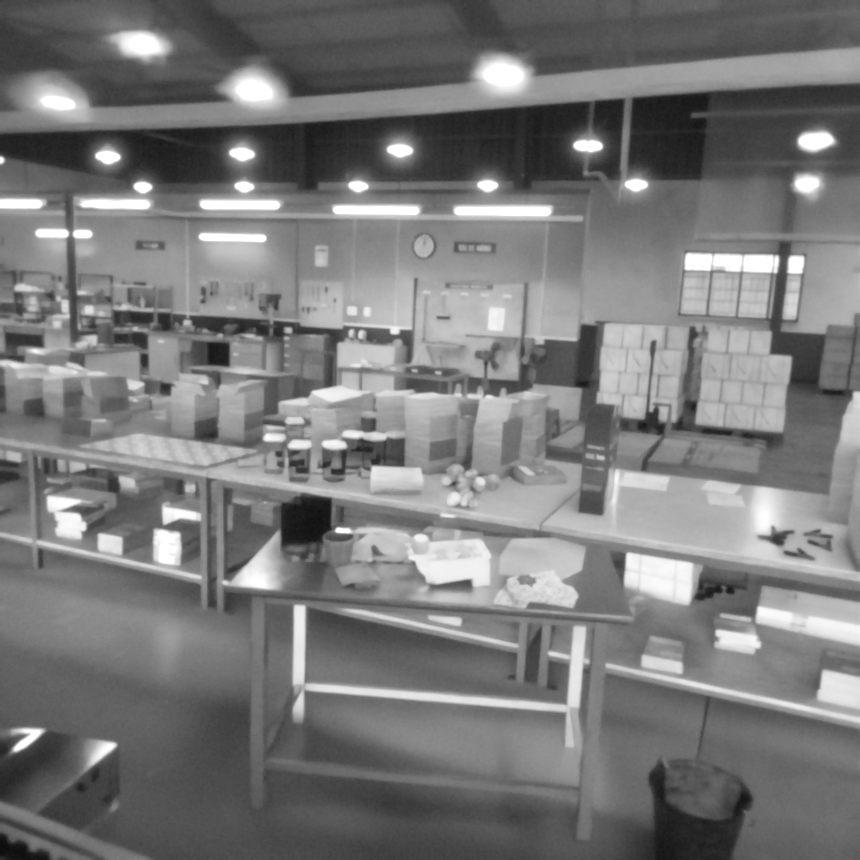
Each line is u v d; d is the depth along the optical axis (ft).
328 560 8.968
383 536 9.973
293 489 13.010
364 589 8.339
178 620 13.695
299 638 10.462
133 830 8.476
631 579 14.204
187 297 42.761
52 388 17.821
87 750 8.132
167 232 42.709
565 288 35.057
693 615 13.417
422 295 37.302
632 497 13.228
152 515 17.590
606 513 12.182
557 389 35.838
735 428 34.260
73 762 7.923
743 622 12.492
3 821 4.005
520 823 8.875
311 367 38.810
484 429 14.074
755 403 33.878
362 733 10.509
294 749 10.079
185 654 12.476
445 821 8.850
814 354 58.993
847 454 12.030
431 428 14.008
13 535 15.848
